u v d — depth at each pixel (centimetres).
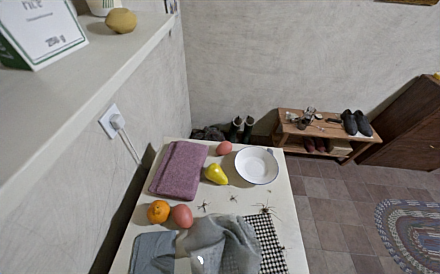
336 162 174.9
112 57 24.7
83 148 42.0
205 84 148.9
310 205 143.3
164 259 45.5
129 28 29.9
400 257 121.3
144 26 34.4
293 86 143.1
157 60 80.9
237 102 161.3
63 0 22.6
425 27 104.0
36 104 17.1
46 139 14.3
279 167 68.2
